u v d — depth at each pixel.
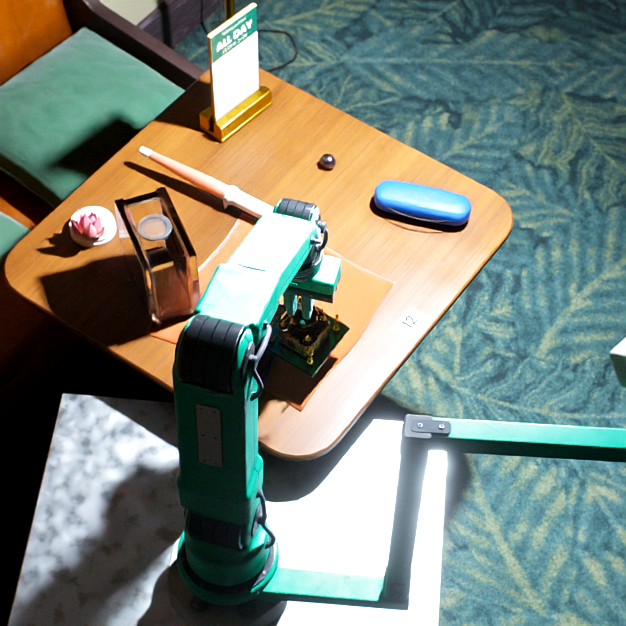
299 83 3.549
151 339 2.184
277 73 3.566
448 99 3.540
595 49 3.665
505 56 3.636
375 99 3.529
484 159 3.430
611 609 2.768
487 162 3.424
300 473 2.137
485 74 3.596
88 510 2.086
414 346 2.200
